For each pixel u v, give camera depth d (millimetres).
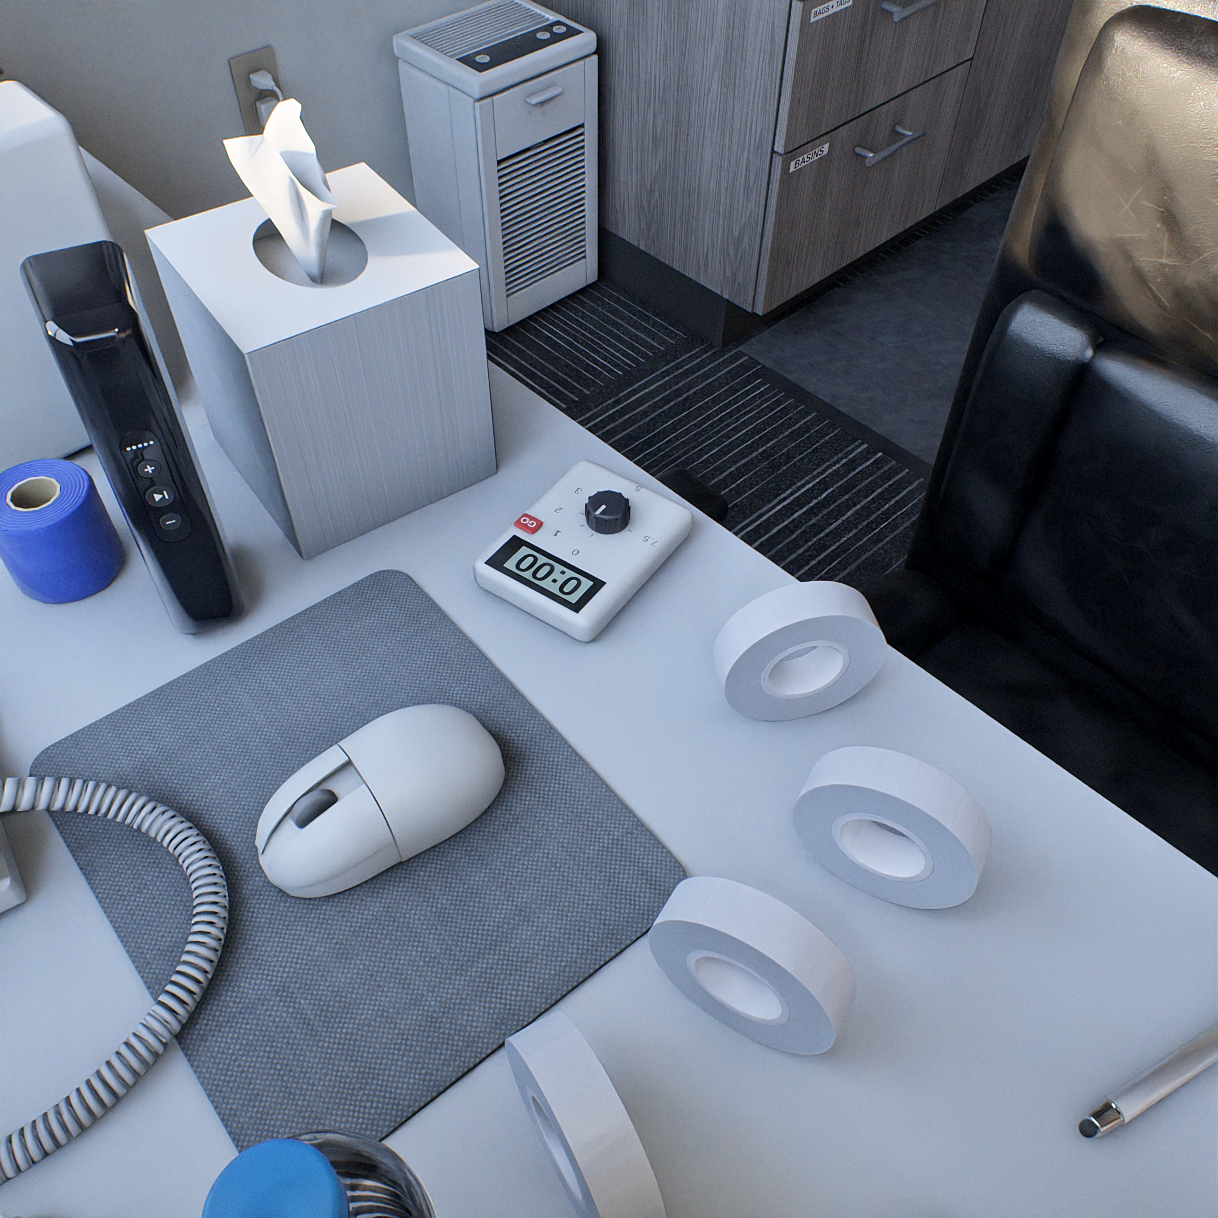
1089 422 685
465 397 568
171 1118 401
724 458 1747
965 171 2014
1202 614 681
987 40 1819
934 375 1879
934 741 506
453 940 441
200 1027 418
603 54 1769
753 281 1783
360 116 1801
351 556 578
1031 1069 413
